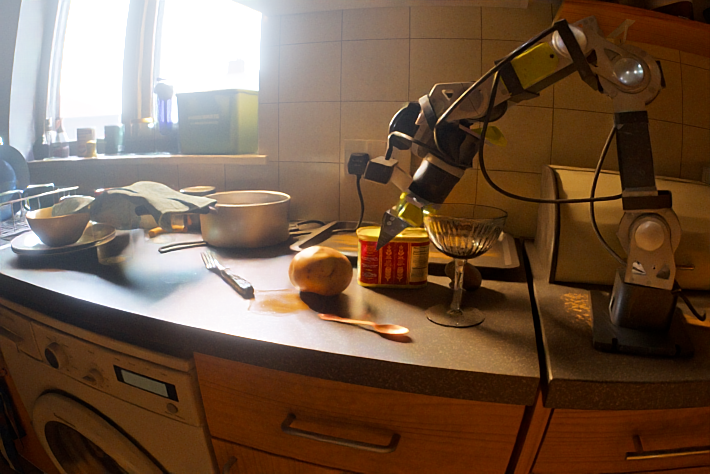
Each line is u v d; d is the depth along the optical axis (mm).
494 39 853
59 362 595
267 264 733
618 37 760
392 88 941
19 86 1351
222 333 479
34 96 1450
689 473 401
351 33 932
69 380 641
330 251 580
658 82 396
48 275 627
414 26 891
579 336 470
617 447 423
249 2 832
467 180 948
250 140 1153
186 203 707
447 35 878
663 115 785
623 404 370
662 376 363
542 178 819
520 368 408
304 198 1065
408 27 895
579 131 853
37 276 618
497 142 564
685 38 622
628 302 456
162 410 567
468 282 596
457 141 553
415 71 918
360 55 940
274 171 1069
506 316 534
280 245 854
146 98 1336
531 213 927
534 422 445
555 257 643
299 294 601
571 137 862
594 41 419
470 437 452
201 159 1096
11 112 1346
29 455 911
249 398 524
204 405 553
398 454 485
